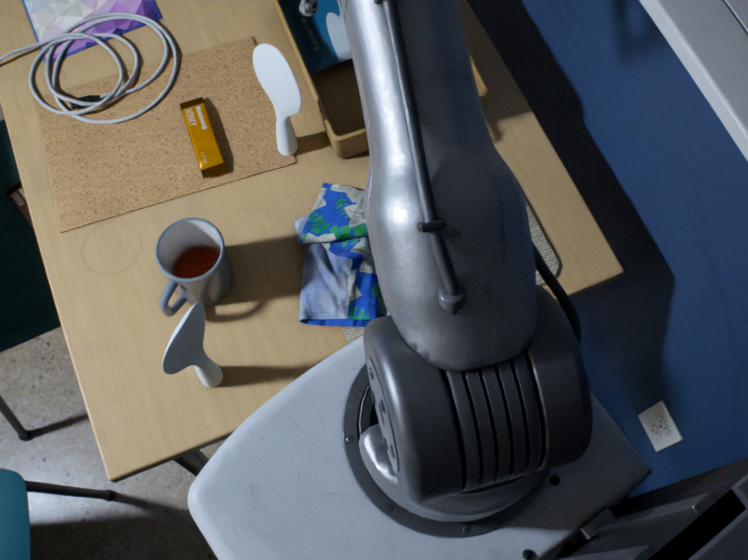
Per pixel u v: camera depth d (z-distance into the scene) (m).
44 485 1.332
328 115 1.104
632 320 1.267
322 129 1.102
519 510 0.514
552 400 0.389
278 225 1.048
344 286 1.011
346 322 0.996
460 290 0.366
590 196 1.250
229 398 0.964
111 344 0.986
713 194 0.936
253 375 0.975
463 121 0.372
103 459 0.935
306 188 1.069
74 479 1.643
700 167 0.942
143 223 1.046
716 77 0.749
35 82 1.125
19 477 1.207
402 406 0.383
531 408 0.388
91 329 0.993
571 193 1.073
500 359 0.386
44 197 1.058
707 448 1.174
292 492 0.518
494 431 0.389
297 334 0.995
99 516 1.617
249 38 1.154
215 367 0.932
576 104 1.181
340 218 1.025
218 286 0.967
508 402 0.387
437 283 0.369
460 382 0.386
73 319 0.997
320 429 0.533
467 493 0.436
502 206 0.367
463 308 0.373
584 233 1.052
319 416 0.536
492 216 0.365
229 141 1.090
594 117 1.144
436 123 0.369
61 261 1.025
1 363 1.730
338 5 1.122
